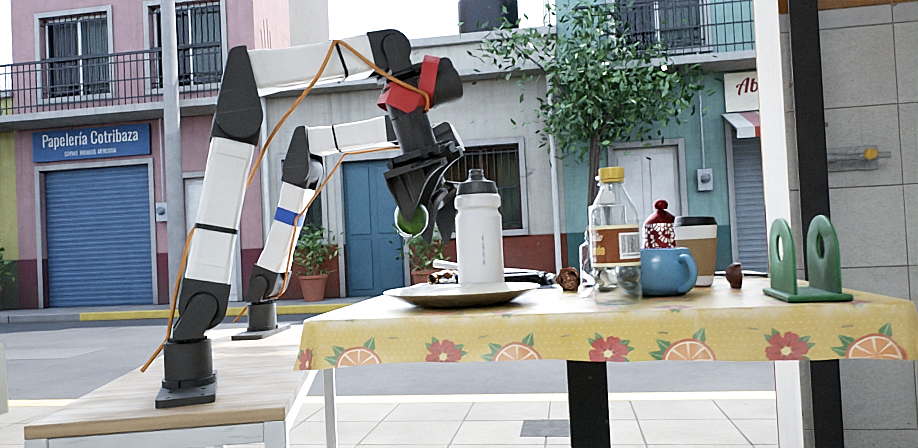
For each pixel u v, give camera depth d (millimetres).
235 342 1439
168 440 808
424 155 1053
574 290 1110
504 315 809
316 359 837
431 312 873
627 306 831
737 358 760
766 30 1914
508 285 1047
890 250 1751
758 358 758
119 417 810
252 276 1538
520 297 1034
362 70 1031
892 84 1756
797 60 1721
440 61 1090
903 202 1748
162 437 807
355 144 1499
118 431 801
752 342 761
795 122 1720
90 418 812
